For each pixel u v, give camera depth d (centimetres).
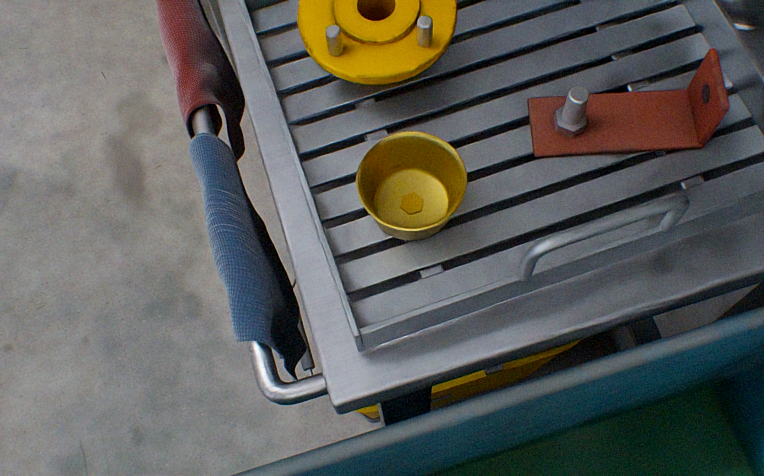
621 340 135.7
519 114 53.1
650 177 51.0
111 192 155.7
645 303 49.6
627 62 54.2
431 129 53.0
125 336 144.7
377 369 48.8
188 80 62.9
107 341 144.5
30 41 170.0
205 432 137.6
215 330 144.3
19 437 138.7
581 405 57.5
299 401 54.1
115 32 169.9
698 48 54.4
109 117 162.1
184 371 141.8
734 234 51.0
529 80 54.2
